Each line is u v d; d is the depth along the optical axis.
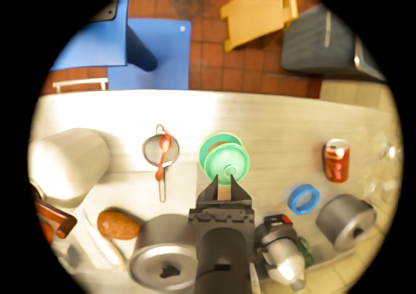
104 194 0.383
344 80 0.893
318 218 0.582
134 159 0.365
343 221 0.479
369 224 0.493
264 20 0.700
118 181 0.377
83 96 0.294
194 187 0.423
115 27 0.258
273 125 0.397
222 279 0.132
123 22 0.258
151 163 0.353
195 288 0.137
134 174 0.378
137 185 0.391
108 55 0.275
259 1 0.678
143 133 0.347
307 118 0.407
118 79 1.005
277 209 0.515
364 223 0.490
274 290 0.505
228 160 0.320
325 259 0.584
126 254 0.475
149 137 0.331
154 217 0.437
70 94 0.287
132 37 0.475
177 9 0.919
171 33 0.961
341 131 0.445
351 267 0.557
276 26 0.657
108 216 0.357
